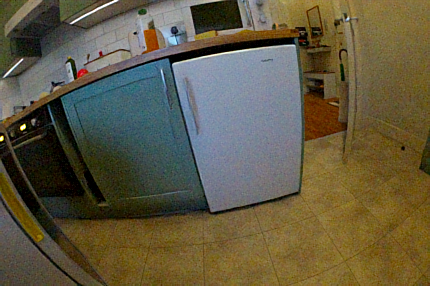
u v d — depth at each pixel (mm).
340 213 700
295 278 487
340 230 612
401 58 812
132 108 713
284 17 1074
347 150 988
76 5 693
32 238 231
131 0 873
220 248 719
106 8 846
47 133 690
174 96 700
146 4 999
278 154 807
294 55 643
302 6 2759
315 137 1538
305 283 452
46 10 652
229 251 694
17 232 199
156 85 686
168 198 888
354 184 840
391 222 496
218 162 802
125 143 770
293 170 848
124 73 650
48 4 613
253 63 652
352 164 1014
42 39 961
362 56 1195
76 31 1001
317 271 479
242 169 824
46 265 240
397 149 945
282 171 845
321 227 672
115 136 754
